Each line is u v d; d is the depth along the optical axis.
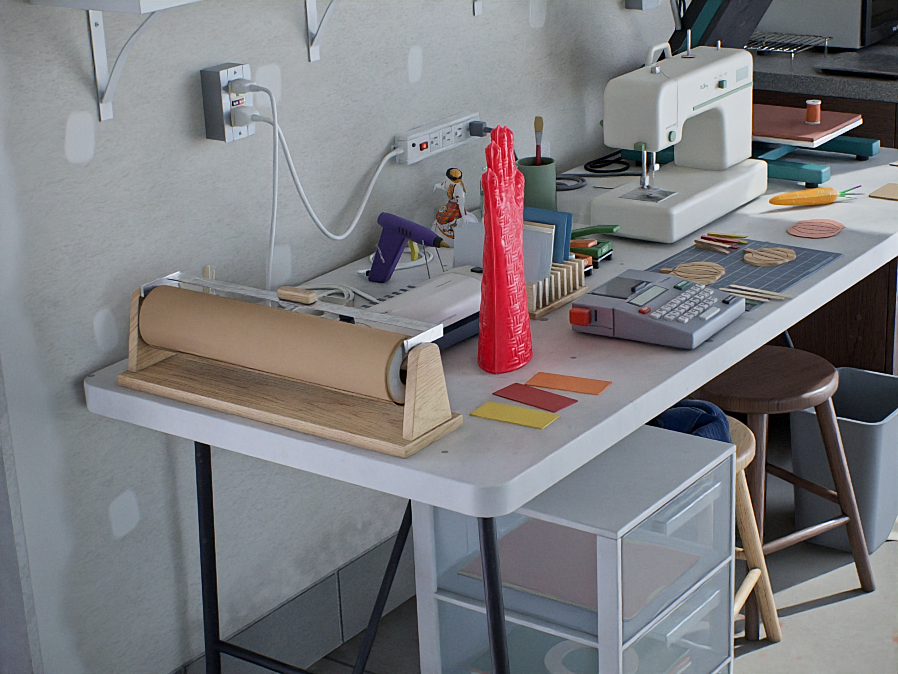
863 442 3.492
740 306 2.752
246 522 3.061
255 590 3.112
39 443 2.640
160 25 2.699
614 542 2.493
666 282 2.792
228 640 3.070
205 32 2.780
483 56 3.404
